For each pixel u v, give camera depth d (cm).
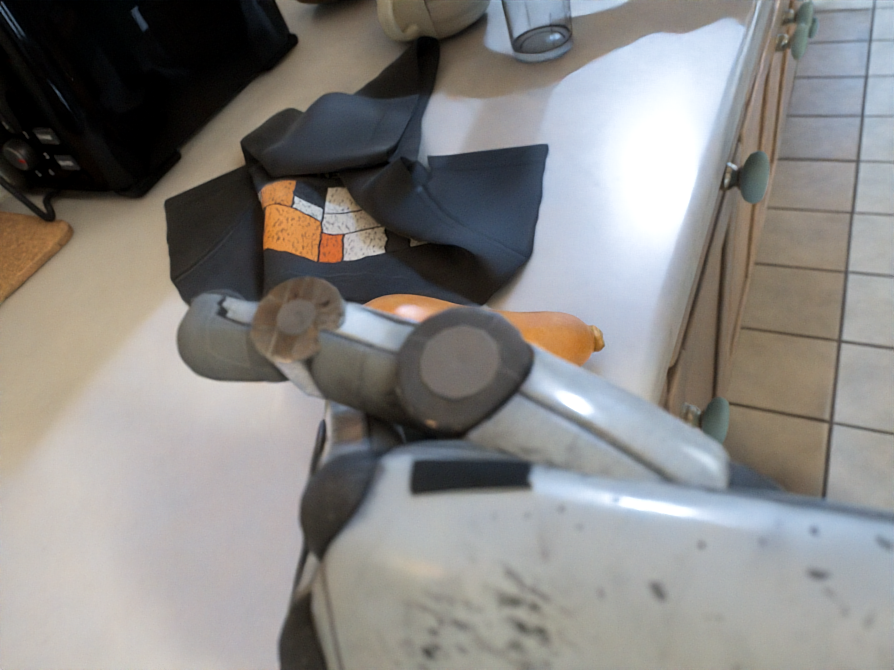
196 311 12.9
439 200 41.1
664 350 31.9
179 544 30.4
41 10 44.9
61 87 47.2
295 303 12.3
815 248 150.2
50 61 46.2
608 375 30.5
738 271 109.2
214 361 12.7
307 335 11.9
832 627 6.9
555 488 8.5
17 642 29.2
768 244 154.6
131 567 30.3
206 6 56.1
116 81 49.9
